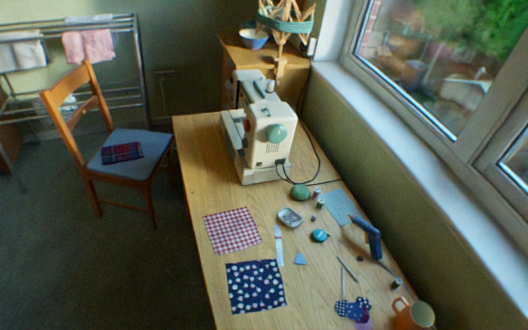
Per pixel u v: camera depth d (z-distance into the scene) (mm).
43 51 1462
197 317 1438
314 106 1536
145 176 1440
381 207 1154
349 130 1280
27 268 1459
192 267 1626
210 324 1422
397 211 1069
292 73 1455
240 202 1032
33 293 1375
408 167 953
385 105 1232
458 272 833
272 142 934
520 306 632
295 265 888
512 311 645
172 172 1885
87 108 1448
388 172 1086
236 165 1120
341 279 872
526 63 673
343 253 938
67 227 1678
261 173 1066
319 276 871
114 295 1448
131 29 1453
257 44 1425
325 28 1344
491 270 701
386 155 1081
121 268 1557
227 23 2044
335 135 1394
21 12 1531
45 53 1475
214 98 2478
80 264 1532
